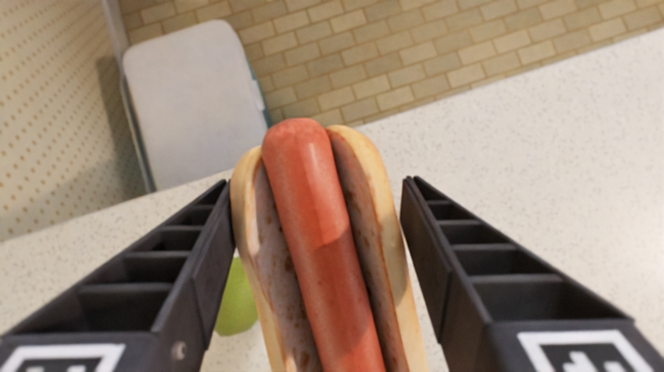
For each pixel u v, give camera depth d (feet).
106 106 3.296
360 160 0.344
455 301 0.271
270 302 0.386
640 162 1.333
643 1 3.961
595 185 1.329
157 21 4.129
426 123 1.376
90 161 2.808
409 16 4.033
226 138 2.792
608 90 1.367
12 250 1.375
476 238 0.335
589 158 1.341
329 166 0.347
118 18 4.036
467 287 0.252
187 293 0.267
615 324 0.222
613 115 1.356
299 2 4.097
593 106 1.362
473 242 0.337
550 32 3.957
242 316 1.143
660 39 1.383
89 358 0.203
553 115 1.363
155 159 2.792
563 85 1.375
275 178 0.343
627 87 1.366
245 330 1.195
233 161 2.769
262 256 0.382
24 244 1.376
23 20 2.569
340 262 0.359
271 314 0.390
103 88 3.345
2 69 2.238
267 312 0.392
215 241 0.327
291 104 3.964
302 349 0.419
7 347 0.211
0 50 2.271
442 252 0.295
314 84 3.981
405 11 4.041
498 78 3.919
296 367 0.407
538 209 1.326
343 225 0.360
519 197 1.333
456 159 1.357
